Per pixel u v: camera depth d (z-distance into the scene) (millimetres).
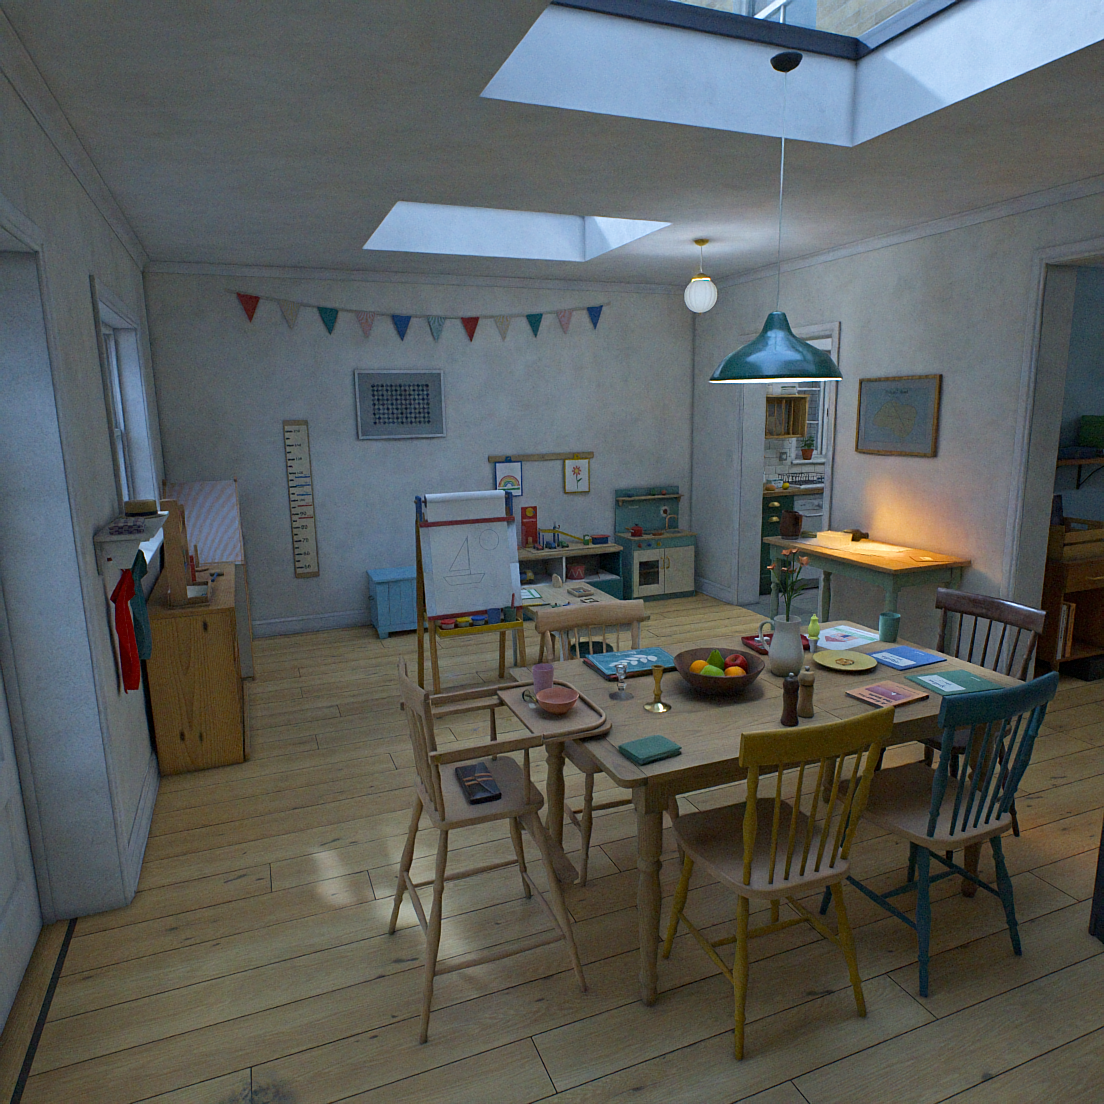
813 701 2385
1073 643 4761
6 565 2346
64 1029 2127
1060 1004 2156
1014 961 2323
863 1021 2108
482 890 2706
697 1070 1962
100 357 3168
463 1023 2124
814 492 6685
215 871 2843
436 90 2405
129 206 3705
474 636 5688
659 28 2638
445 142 2881
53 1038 2097
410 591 5674
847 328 5008
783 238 4685
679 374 6693
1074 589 4384
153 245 4586
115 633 2949
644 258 5257
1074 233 3622
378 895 2687
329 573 5873
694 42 2693
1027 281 3855
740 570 6370
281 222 4073
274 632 5780
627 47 2608
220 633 3573
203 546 4685
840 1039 2050
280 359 5486
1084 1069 1946
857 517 5072
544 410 6290
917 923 2202
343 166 3146
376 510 5923
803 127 2910
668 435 6756
